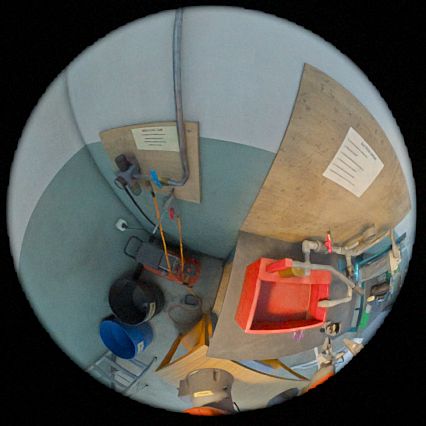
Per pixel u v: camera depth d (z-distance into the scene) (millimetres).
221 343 283
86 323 282
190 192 415
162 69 123
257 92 144
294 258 483
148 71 123
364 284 271
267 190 328
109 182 552
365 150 102
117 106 195
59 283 206
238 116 196
